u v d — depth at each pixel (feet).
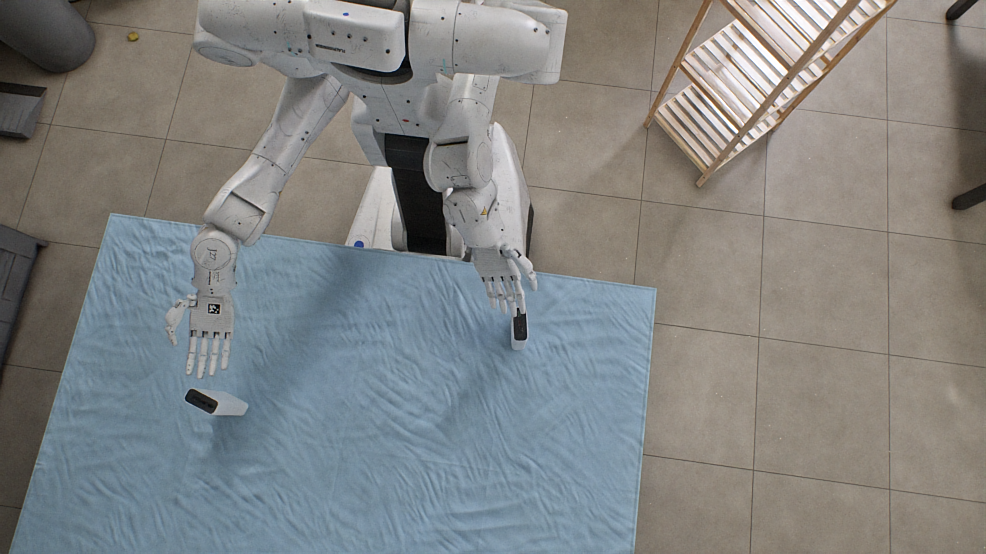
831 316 7.167
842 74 7.876
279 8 2.809
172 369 4.518
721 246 7.360
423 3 2.813
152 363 4.528
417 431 4.416
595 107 7.773
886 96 7.805
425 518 4.283
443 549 4.238
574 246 7.361
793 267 7.300
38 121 7.735
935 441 6.848
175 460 4.372
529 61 2.893
